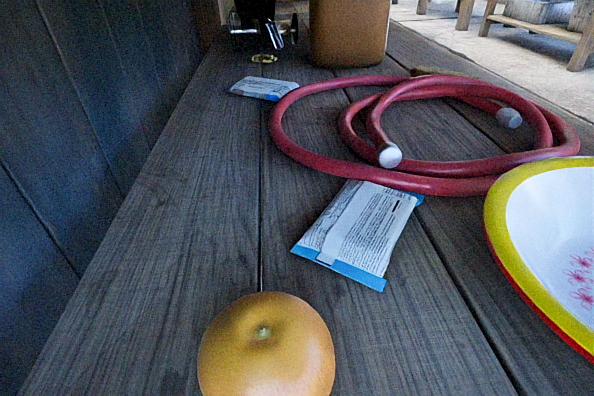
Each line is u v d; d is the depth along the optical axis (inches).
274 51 30.30
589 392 6.60
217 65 27.37
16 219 11.02
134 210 12.08
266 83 21.07
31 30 12.45
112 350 7.77
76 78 15.02
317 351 5.70
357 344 7.62
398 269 9.33
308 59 27.53
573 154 12.35
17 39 11.73
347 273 9.09
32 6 12.61
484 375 6.94
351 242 9.51
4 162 10.78
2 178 10.60
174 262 9.94
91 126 16.12
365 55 23.91
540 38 87.00
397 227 9.89
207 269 9.66
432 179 11.48
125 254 10.30
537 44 82.24
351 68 24.93
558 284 8.37
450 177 12.05
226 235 10.79
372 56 24.02
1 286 10.25
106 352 7.73
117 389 7.05
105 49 17.88
